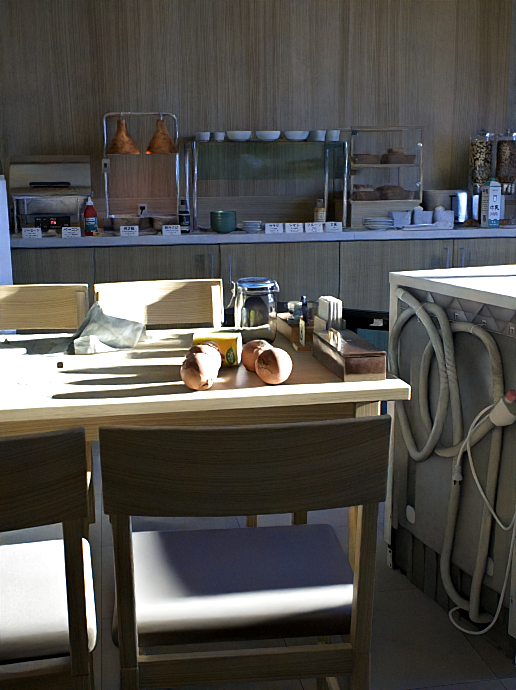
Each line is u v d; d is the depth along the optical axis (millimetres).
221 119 4658
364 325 3698
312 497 1224
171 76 4566
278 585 1475
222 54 4590
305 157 4781
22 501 1163
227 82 4624
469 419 2057
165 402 1630
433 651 2061
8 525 1168
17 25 4381
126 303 2758
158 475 1192
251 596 1437
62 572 1530
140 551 1613
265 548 1621
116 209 4633
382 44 4731
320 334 1944
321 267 4206
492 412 1884
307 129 4752
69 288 2718
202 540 1659
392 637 2124
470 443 1976
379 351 1753
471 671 1977
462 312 2052
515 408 1842
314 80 4705
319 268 4205
